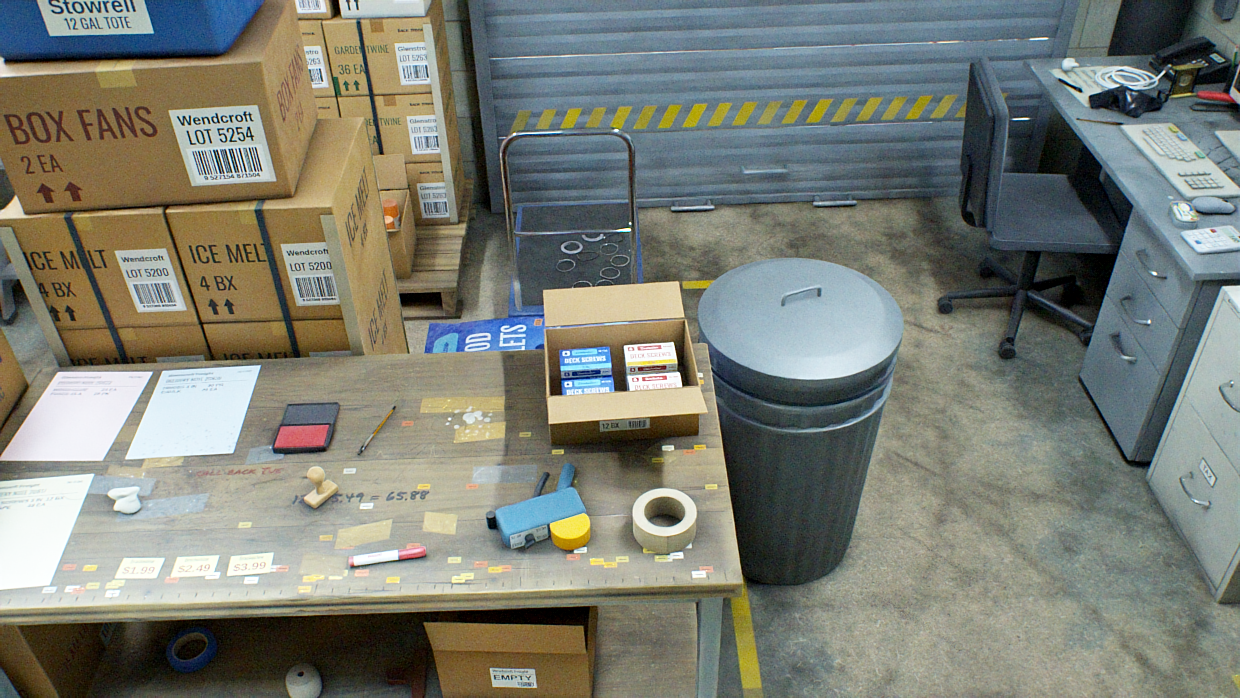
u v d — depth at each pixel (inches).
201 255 88.71
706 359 92.09
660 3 158.70
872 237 169.75
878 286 105.63
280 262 89.16
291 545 76.88
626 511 78.48
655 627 101.71
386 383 90.87
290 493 80.98
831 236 170.35
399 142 156.69
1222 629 109.75
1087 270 160.80
